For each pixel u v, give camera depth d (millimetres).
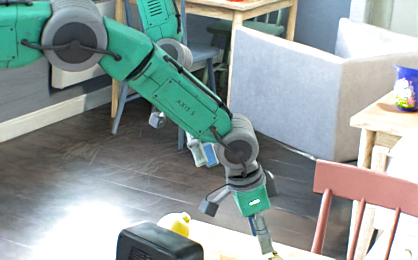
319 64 3853
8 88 4710
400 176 2246
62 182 4269
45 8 1452
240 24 4757
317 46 6330
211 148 1911
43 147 4701
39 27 1432
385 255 2110
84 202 4065
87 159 4583
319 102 3874
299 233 3922
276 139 4131
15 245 3609
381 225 2296
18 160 4498
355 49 4468
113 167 4505
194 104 1546
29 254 3544
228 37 5856
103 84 5471
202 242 1959
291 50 3976
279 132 4101
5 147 4659
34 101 4921
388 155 2248
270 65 4090
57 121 5121
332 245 3832
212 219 3994
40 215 3897
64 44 1433
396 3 6103
